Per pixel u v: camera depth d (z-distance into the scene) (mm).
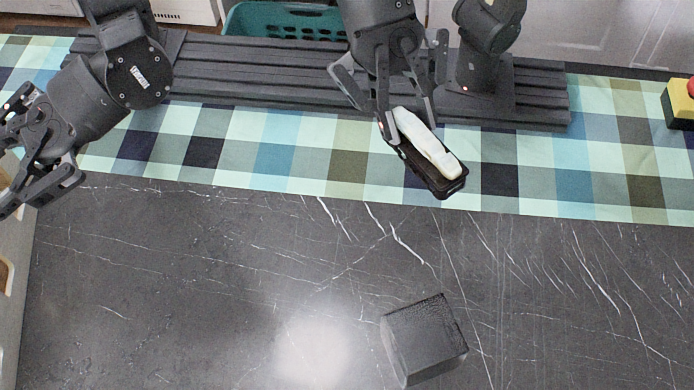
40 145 511
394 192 858
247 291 770
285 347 724
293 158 896
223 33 1948
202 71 952
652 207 830
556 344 717
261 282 778
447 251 800
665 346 707
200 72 951
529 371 698
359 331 736
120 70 473
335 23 2049
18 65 1029
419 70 605
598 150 893
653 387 677
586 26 1869
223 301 762
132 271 787
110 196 860
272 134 924
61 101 506
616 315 735
